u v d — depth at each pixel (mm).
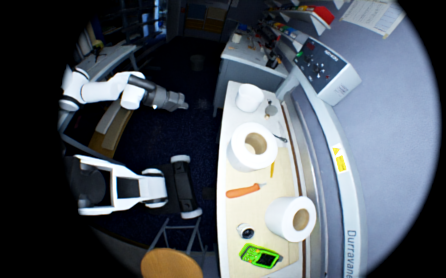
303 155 417
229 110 488
